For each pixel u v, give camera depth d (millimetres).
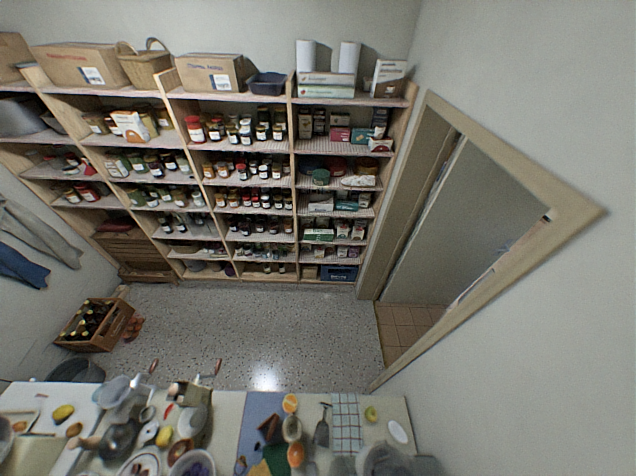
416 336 2173
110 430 981
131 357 1966
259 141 1440
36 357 1706
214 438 1004
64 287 1880
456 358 770
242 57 1254
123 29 1230
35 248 1675
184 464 913
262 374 1904
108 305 2152
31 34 1253
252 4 1149
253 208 1776
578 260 427
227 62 1099
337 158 1692
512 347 559
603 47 401
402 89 1285
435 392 890
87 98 1400
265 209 1771
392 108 1446
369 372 1940
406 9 1152
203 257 2212
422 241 1679
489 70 667
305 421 1056
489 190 1334
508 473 559
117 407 953
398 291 2232
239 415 1064
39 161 1661
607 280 384
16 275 1529
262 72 1360
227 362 1961
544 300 486
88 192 1708
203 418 1039
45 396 1093
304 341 2107
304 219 2006
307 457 970
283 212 1752
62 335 1796
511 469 551
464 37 788
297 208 1793
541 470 481
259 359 1986
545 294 485
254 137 1483
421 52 1116
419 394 1017
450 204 1417
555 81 480
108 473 920
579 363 420
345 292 2495
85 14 1190
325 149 1385
